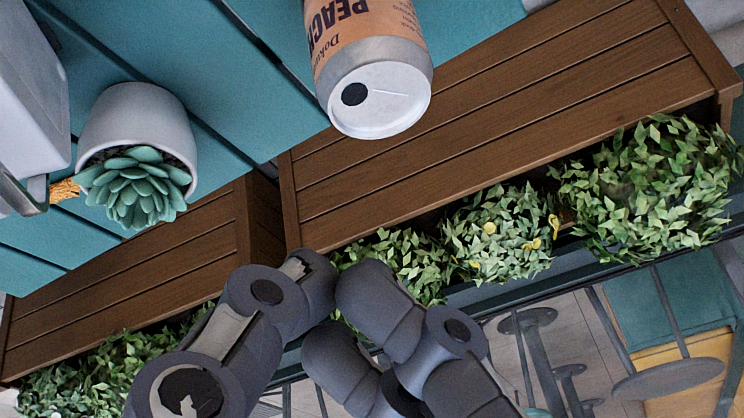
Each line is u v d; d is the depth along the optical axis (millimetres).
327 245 1276
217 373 105
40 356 1584
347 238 1258
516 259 1193
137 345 1433
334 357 143
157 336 1470
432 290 1252
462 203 1285
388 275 134
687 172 1036
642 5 1156
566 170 1124
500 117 1203
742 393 2358
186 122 422
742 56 1388
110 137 378
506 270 1173
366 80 303
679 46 1081
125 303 1511
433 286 1246
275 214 1586
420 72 298
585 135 1095
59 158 337
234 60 416
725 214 1270
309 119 477
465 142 1218
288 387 2499
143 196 388
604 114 1095
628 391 1708
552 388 2699
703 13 1390
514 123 1180
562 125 1127
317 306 138
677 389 1780
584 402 4571
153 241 1563
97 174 390
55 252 582
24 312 1705
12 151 322
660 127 1162
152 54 401
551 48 1215
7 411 2917
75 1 360
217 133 489
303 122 479
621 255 1136
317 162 1397
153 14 376
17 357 1631
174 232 1538
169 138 393
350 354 143
